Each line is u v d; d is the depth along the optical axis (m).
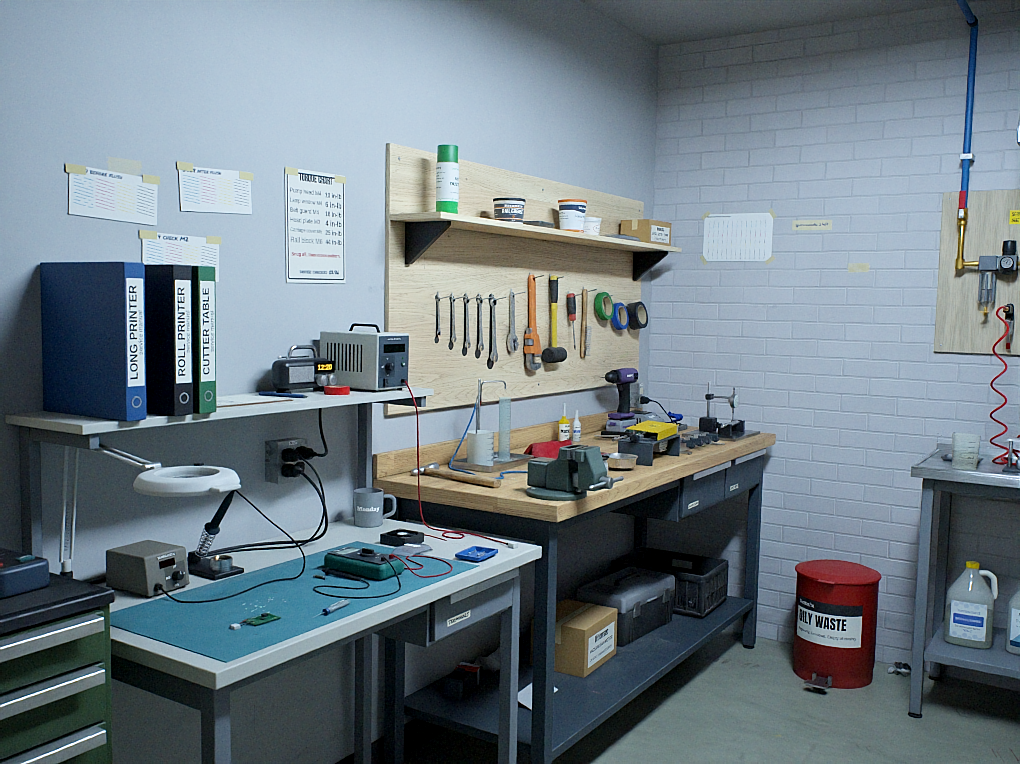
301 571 2.089
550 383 3.587
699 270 4.190
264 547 2.374
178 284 1.864
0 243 1.837
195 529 2.270
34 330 1.905
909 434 3.764
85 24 1.954
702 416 4.225
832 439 3.926
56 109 1.914
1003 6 3.496
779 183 3.977
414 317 2.882
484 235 3.163
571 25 3.582
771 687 3.603
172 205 2.158
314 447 2.587
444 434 3.078
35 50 1.870
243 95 2.306
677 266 4.244
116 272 1.773
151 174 2.107
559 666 3.156
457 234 3.037
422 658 3.057
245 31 2.299
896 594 3.829
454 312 3.034
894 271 3.756
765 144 3.998
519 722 2.773
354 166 2.647
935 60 3.629
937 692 3.586
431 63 2.900
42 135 1.893
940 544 3.663
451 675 2.958
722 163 4.103
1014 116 3.499
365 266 2.711
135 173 2.073
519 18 3.286
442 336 3.005
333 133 2.570
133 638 1.724
